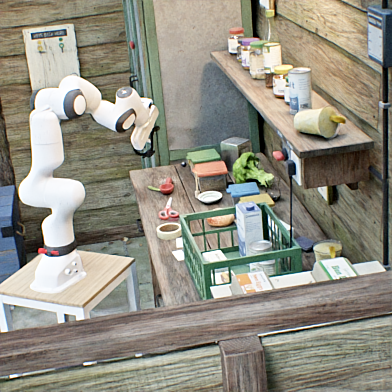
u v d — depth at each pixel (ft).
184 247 9.301
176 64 12.141
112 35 15.607
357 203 8.719
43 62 15.436
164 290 8.864
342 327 3.504
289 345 3.468
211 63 12.220
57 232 10.126
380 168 7.889
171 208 10.923
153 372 3.410
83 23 15.458
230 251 9.527
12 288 10.290
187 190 11.466
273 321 3.427
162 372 3.418
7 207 14.526
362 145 7.714
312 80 9.702
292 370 3.525
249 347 3.359
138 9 11.748
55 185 9.933
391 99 7.388
